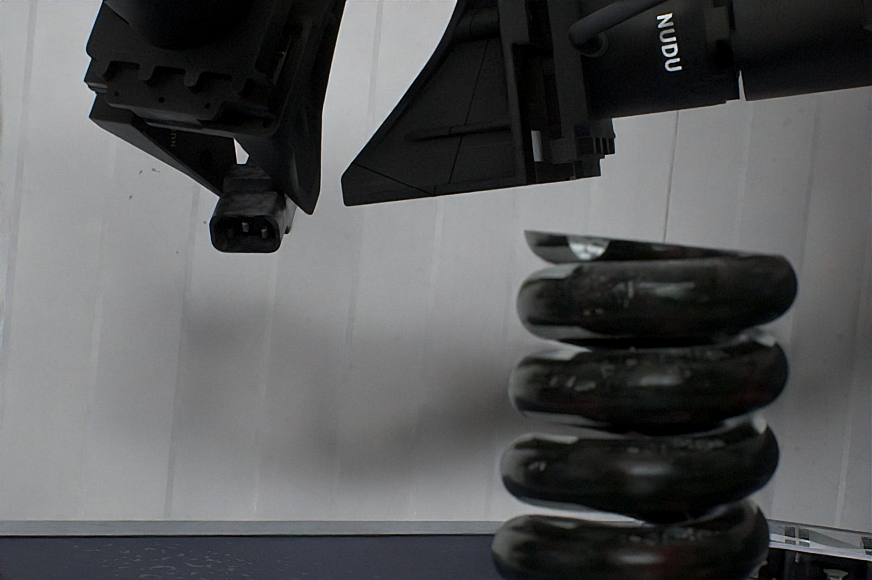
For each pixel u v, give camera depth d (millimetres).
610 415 359
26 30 1042
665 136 1188
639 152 1183
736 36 557
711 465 358
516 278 1162
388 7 1117
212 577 640
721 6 568
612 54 568
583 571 359
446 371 1150
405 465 1147
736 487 362
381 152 594
